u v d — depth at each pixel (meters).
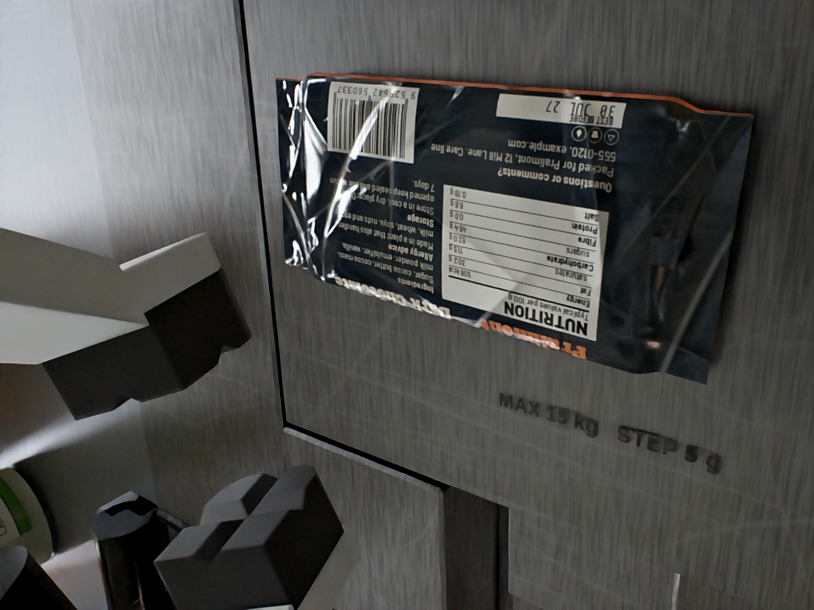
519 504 0.228
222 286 0.086
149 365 0.076
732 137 0.154
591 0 0.171
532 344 0.208
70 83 0.339
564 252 0.180
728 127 0.154
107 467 0.431
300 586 0.084
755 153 0.158
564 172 0.174
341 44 0.221
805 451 0.169
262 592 0.083
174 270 0.079
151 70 0.282
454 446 0.238
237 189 0.270
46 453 0.484
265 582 0.082
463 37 0.194
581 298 0.181
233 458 0.324
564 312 0.185
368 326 0.247
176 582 0.087
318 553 0.089
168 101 0.281
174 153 0.288
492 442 0.228
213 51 0.257
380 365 0.249
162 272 0.077
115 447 0.417
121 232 0.329
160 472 0.371
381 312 0.242
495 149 0.185
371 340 0.248
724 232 0.160
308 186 0.230
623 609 0.214
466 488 0.240
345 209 0.222
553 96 0.174
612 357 0.182
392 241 0.214
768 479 0.176
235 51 0.250
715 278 0.164
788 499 0.175
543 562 0.228
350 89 0.210
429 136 0.196
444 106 0.192
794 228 0.157
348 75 0.213
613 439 0.200
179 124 0.281
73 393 0.081
